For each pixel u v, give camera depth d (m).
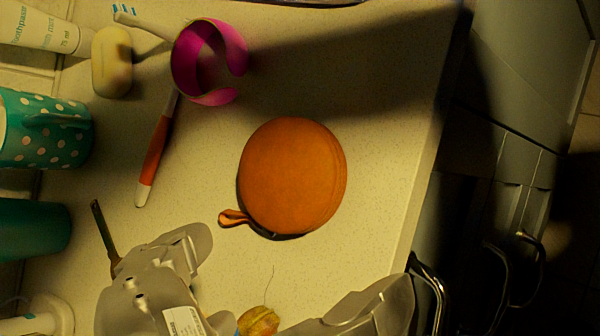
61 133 0.538
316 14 0.424
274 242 0.437
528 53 0.609
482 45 0.450
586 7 0.779
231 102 0.469
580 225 1.071
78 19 0.599
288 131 0.399
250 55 0.459
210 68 0.484
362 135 0.396
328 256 0.408
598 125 1.061
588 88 1.073
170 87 0.512
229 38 0.439
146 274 0.215
